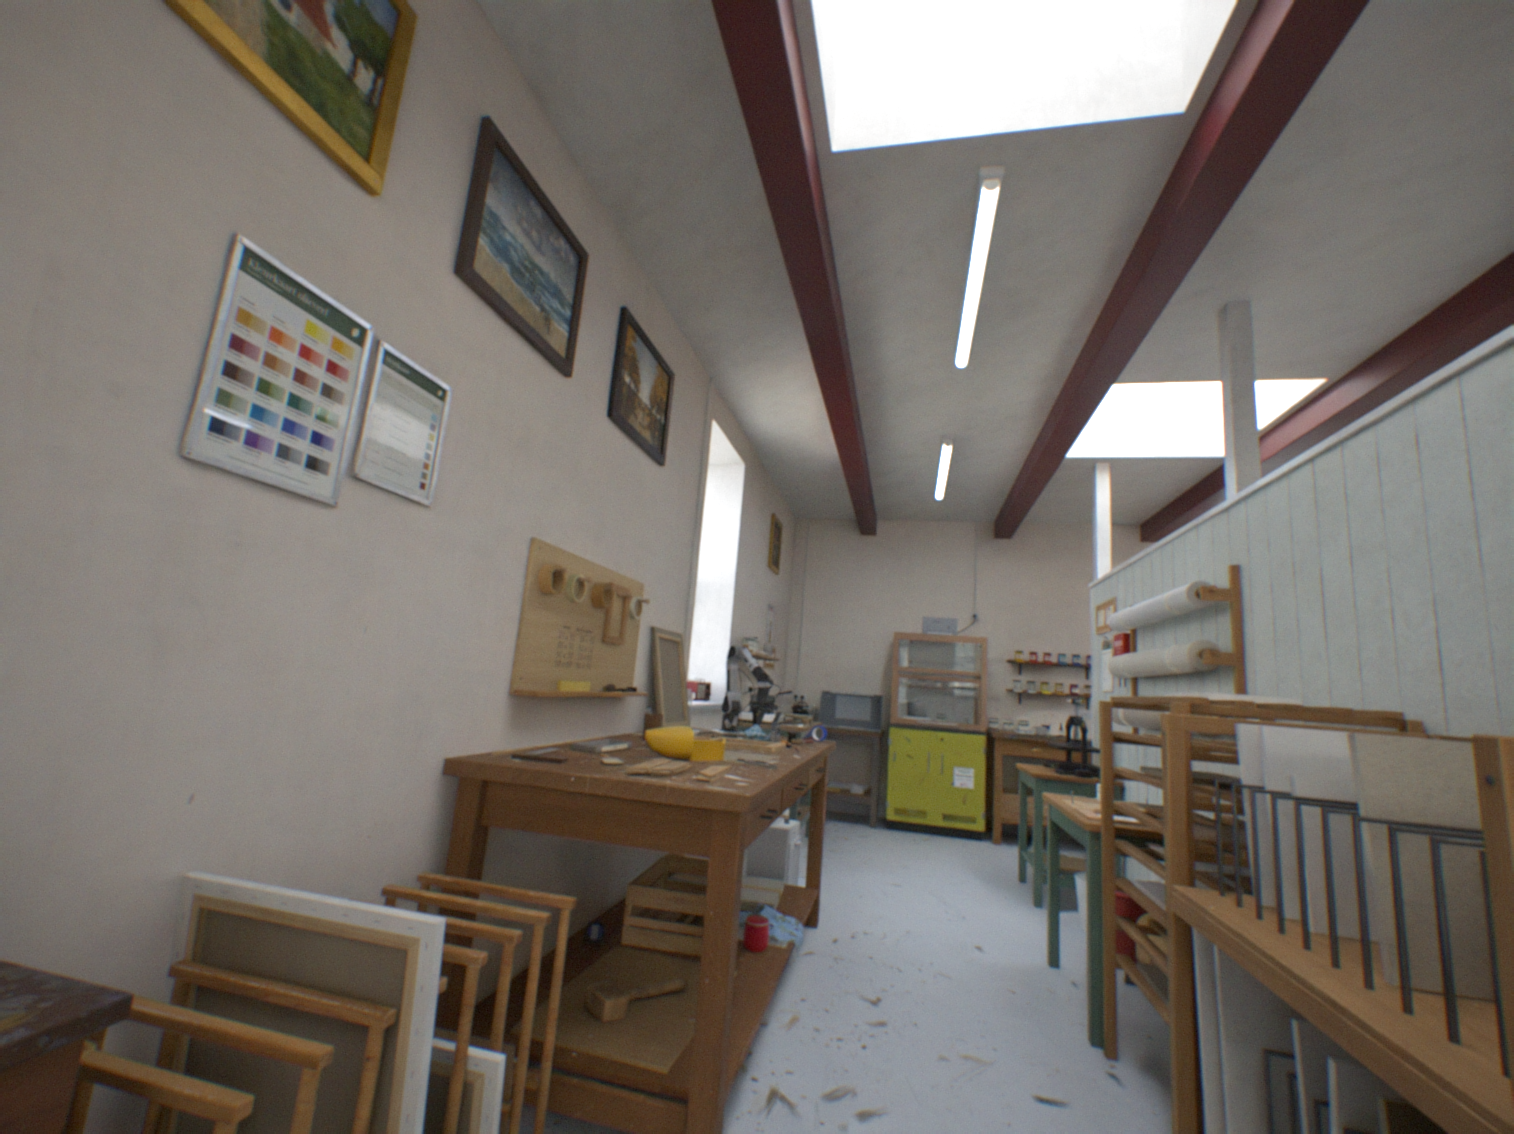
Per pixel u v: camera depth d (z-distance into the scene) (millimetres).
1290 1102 1208
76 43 925
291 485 1258
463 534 1762
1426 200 2134
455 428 1716
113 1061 792
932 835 5420
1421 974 1037
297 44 1235
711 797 1540
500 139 1811
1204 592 2519
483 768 1684
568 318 2222
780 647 6211
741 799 1524
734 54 1650
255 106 1174
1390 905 1071
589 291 2381
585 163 2263
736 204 2399
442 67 1621
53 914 937
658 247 2675
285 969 1036
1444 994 876
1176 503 5211
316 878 1358
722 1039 1464
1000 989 2603
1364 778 1131
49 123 900
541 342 2045
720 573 4530
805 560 6661
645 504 2952
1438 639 1558
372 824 1496
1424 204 2151
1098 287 2704
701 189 2340
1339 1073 1078
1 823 879
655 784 1576
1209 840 1699
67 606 939
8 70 858
